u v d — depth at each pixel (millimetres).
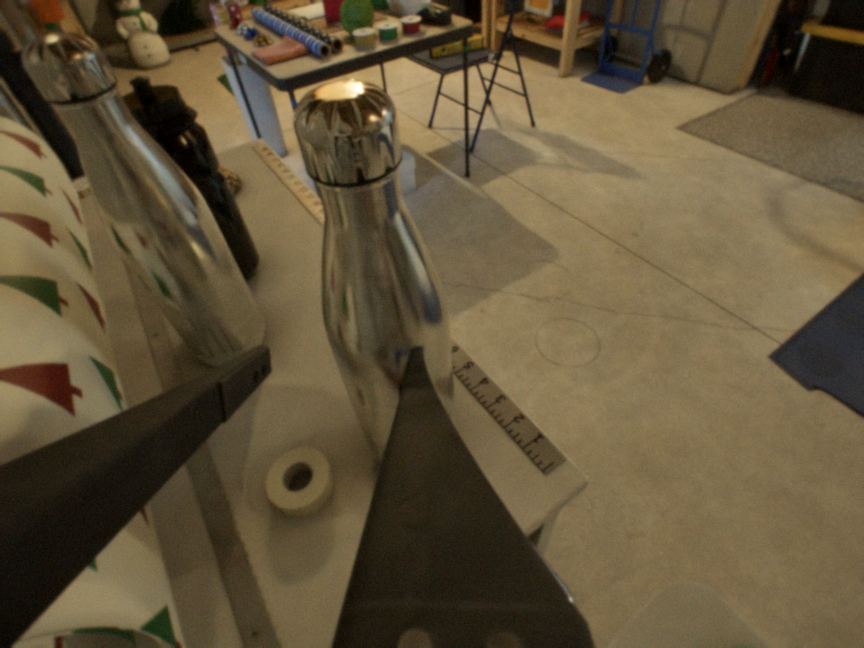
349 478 400
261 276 594
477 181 2344
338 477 401
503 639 54
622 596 1067
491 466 399
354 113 188
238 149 847
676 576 1087
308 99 195
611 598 1065
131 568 269
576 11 2928
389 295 244
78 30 2884
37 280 391
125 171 335
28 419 281
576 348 1573
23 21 2498
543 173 2356
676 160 2361
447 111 2942
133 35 3765
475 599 60
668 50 2914
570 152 2485
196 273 400
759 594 1050
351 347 266
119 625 232
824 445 1280
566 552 1139
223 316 441
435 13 1880
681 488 1227
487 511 78
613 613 1045
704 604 433
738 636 414
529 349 1584
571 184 2270
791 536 1128
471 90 3150
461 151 2570
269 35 1926
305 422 441
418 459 95
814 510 1165
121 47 4311
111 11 4125
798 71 2695
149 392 478
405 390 133
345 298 247
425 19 1873
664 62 2971
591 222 2049
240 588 344
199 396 132
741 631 417
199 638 325
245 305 463
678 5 2838
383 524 75
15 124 610
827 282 1706
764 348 1521
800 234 1903
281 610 334
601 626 1030
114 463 98
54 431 288
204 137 470
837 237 1875
